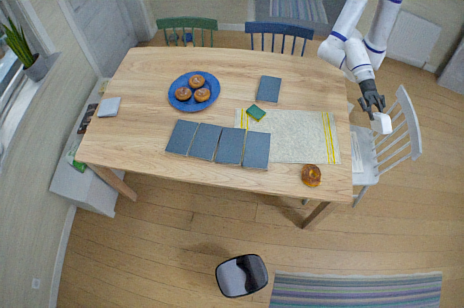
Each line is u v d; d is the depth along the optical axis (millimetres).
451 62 1935
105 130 1259
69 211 1736
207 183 1107
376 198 1772
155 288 1564
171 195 1868
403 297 1393
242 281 1247
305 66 1393
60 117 1544
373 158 1422
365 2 974
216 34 2678
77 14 1574
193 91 1331
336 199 1043
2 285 933
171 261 1651
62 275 1578
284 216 1762
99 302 1499
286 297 1504
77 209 1833
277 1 2993
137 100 1335
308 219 1563
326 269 1574
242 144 1148
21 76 1184
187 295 1542
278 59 1424
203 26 1481
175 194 1870
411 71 2390
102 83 1744
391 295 1418
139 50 1538
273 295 1516
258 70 1386
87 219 1795
